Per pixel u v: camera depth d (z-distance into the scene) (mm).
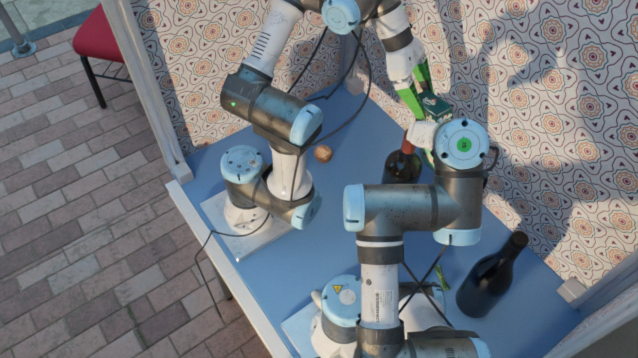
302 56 1285
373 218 606
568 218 998
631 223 876
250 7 1070
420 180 1253
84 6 3092
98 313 1939
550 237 1070
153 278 2031
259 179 987
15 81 2689
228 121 1286
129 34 905
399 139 1332
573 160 916
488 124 1062
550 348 1009
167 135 1144
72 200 2247
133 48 930
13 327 1899
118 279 2025
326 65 1372
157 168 2361
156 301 1973
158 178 2328
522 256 1132
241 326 1921
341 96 1423
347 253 1126
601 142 847
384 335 603
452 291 1078
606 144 841
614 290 933
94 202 2246
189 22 1002
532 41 866
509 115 998
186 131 1217
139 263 2069
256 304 1054
